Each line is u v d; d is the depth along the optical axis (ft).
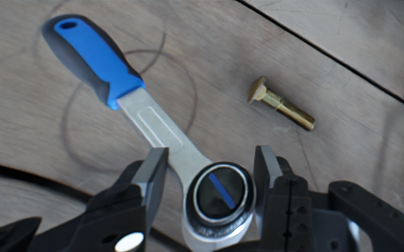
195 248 0.412
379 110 0.895
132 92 0.538
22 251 0.297
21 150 0.692
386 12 1.019
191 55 0.827
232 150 0.770
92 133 0.718
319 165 0.805
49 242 0.310
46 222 0.666
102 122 0.729
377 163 0.842
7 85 0.723
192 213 0.402
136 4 0.840
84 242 0.247
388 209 0.331
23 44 0.753
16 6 0.778
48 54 0.755
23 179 0.685
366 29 0.979
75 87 0.742
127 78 0.545
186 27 0.850
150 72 0.789
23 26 0.766
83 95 0.740
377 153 0.851
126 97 0.529
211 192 0.420
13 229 0.299
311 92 0.867
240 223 0.409
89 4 0.813
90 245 0.243
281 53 0.886
